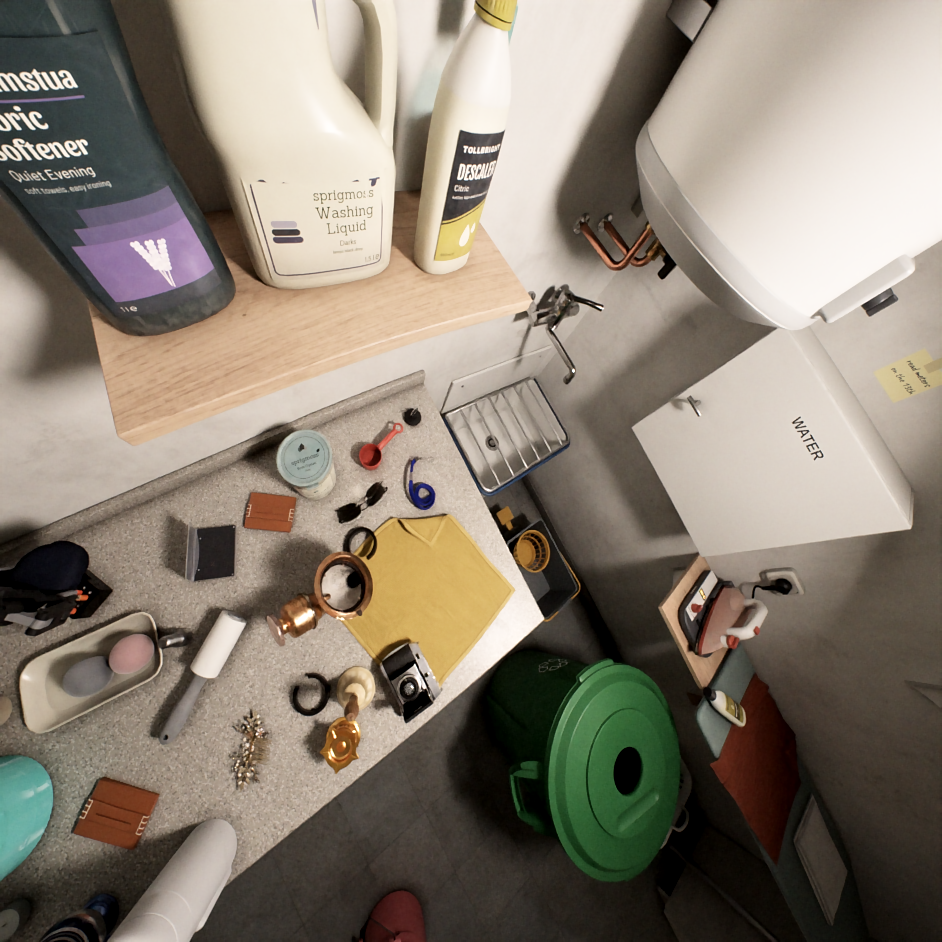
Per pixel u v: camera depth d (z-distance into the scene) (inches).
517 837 51.49
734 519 30.12
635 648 61.48
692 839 61.06
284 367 10.10
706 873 49.10
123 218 6.38
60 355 11.67
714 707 33.18
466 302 13.66
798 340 21.37
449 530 29.60
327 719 21.87
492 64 7.65
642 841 31.65
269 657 21.89
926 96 7.89
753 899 45.99
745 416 26.04
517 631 28.71
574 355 48.39
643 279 34.61
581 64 13.73
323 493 25.73
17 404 12.00
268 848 18.28
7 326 9.84
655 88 16.89
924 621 23.13
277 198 8.16
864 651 27.67
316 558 25.18
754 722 34.86
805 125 9.83
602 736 33.75
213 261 8.74
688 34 13.04
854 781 32.08
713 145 12.20
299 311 10.91
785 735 36.16
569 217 23.66
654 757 34.88
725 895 45.34
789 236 11.98
